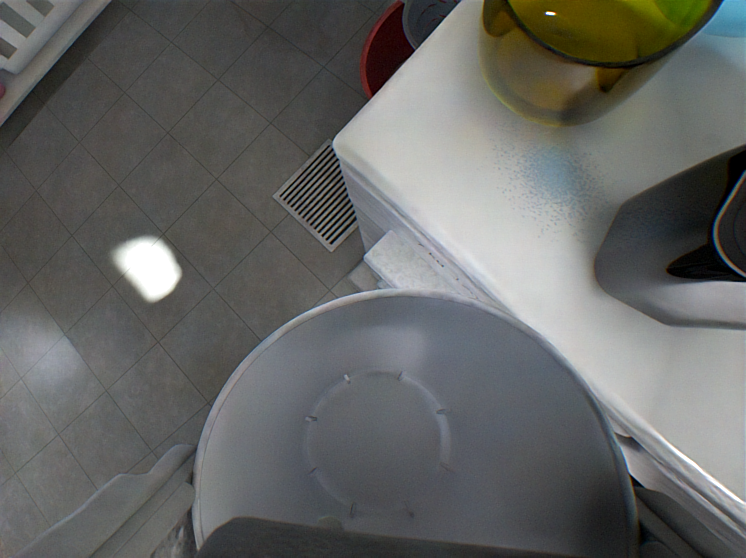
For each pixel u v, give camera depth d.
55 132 1.634
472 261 0.237
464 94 0.252
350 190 0.344
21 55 1.483
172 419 1.298
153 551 0.093
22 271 1.587
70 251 1.526
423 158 0.256
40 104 1.684
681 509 0.075
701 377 0.182
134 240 1.443
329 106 1.276
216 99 1.416
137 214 1.454
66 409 1.434
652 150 0.205
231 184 1.352
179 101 1.465
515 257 0.228
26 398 1.497
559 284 0.216
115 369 1.393
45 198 1.601
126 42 1.584
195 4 1.503
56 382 1.464
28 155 1.664
